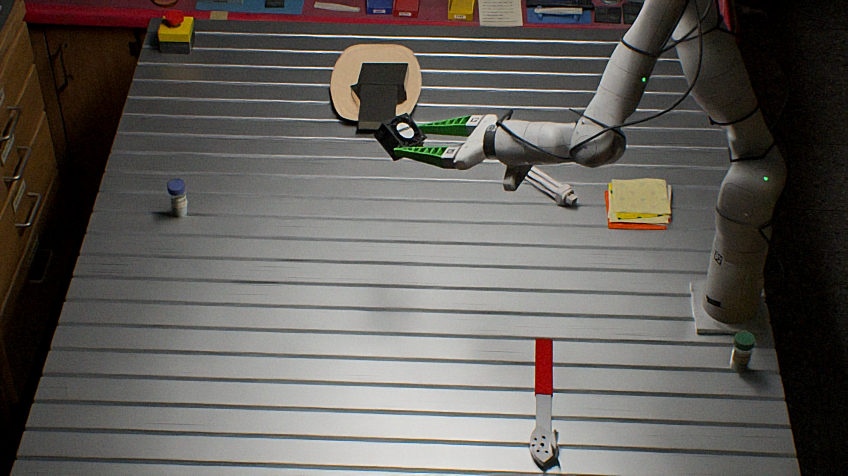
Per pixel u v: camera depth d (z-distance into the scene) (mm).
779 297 3901
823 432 3561
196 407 2504
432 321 2641
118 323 2640
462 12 3432
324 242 2797
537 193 2901
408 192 2904
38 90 3518
